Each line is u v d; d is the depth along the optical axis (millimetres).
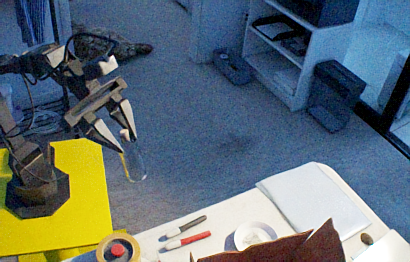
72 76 635
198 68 2972
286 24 2880
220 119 2524
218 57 2919
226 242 989
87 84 635
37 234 982
